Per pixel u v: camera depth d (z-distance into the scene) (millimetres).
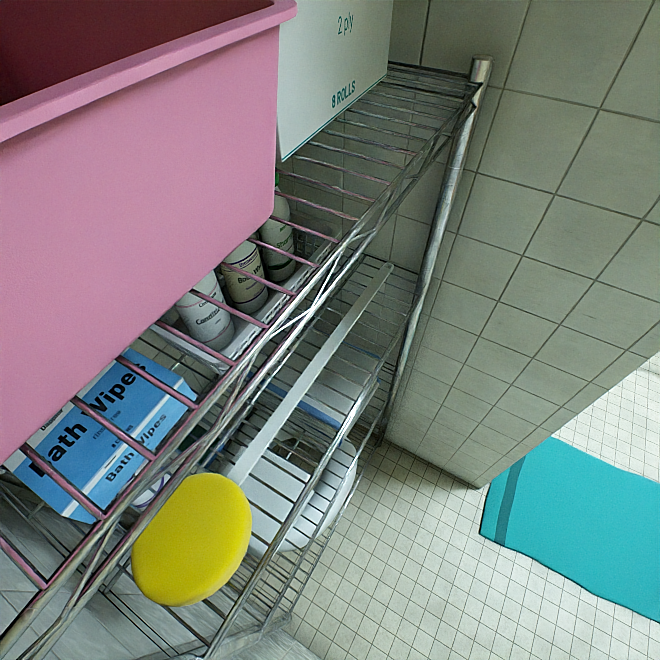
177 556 348
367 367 787
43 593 115
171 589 332
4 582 316
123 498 134
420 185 561
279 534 406
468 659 973
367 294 604
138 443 148
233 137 166
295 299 195
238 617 806
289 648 847
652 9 311
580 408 722
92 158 114
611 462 1297
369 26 321
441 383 914
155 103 124
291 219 635
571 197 461
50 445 408
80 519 390
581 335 601
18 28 257
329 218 711
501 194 506
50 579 118
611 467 1279
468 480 1246
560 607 1040
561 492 1231
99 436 414
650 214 427
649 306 506
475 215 549
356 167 597
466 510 1210
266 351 815
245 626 771
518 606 1044
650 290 490
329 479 1013
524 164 463
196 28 188
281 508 626
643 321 526
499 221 536
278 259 600
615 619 1017
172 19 191
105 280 141
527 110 420
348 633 1013
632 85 356
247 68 153
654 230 437
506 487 1245
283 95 251
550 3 345
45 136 99
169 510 373
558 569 1093
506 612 1036
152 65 109
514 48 385
